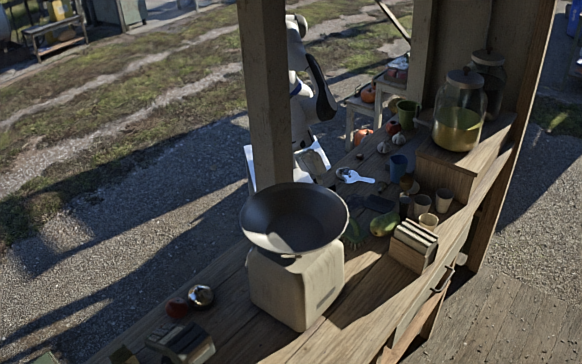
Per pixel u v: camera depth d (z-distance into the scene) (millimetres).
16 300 2382
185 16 7308
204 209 2996
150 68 5310
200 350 911
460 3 1758
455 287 2294
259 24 1041
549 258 2388
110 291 2429
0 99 5006
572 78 4491
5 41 6149
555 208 2742
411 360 1961
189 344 906
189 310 1223
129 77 5123
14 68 5978
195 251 2670
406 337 1598
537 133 3545
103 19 7175
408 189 1504
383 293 1226
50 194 3242
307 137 1461
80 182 3330
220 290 1277
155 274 2527
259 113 1213
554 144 3388
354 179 1677
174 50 5808
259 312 1205
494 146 1542
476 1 1706
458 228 1417
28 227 2913
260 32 1053
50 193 3228
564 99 4065
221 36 6137
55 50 6471
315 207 1134
